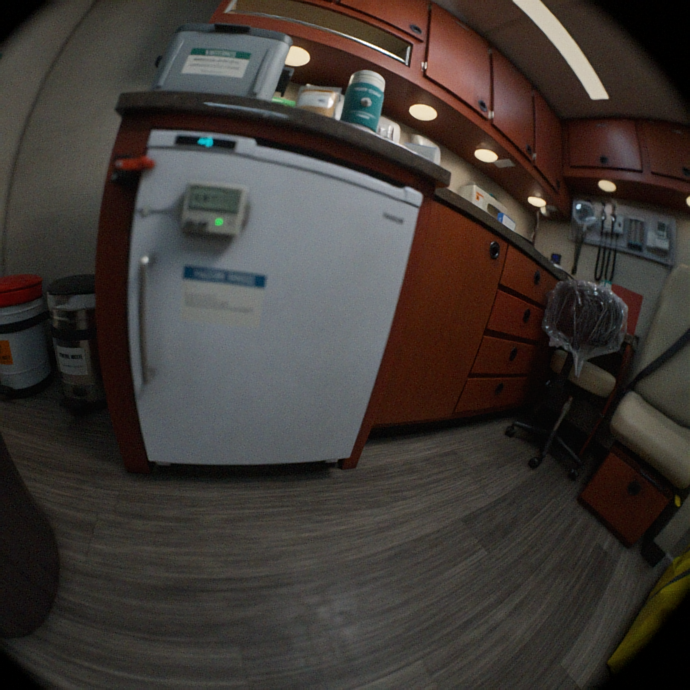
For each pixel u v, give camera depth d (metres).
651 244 0.569
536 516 0.595
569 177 0.934
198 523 0.490
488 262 0.742
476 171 1.145
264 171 0.374
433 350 0.798
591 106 0.494
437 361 0.823
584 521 0.515
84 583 0.224
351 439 0.668
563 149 0.893
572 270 1.134
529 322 0.950
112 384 0.461
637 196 0.568
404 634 0.295
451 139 0.939
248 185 0.376
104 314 0.408
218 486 0.616
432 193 0.523
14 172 0.425
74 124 0.491
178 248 0.380
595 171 0.731
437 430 1.097
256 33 0.264
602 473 0.550
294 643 0.271
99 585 0.241
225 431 0.540
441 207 0.617
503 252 0.749
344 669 0.222
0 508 0.127
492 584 0.387
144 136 0.307
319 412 0.598
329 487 0.703
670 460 0.251
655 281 0.607
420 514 0.635
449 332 0.793
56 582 0.176
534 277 0.855
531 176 0.924
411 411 0.876
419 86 0.619
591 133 0.632
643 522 0.278
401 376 0.794
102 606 0.203
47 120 0.400
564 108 0.687
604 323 0.607
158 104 0.269
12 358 0.516
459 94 0.640
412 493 0.717
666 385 0.470
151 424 0.478
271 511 0.583
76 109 0.456
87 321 0.619
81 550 0.287
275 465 0.747
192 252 0.390
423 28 0.466
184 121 0.322
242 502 0.588
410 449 0.938
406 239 0.500
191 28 0.212
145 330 0.372
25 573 0.110
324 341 0.532
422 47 0.531
